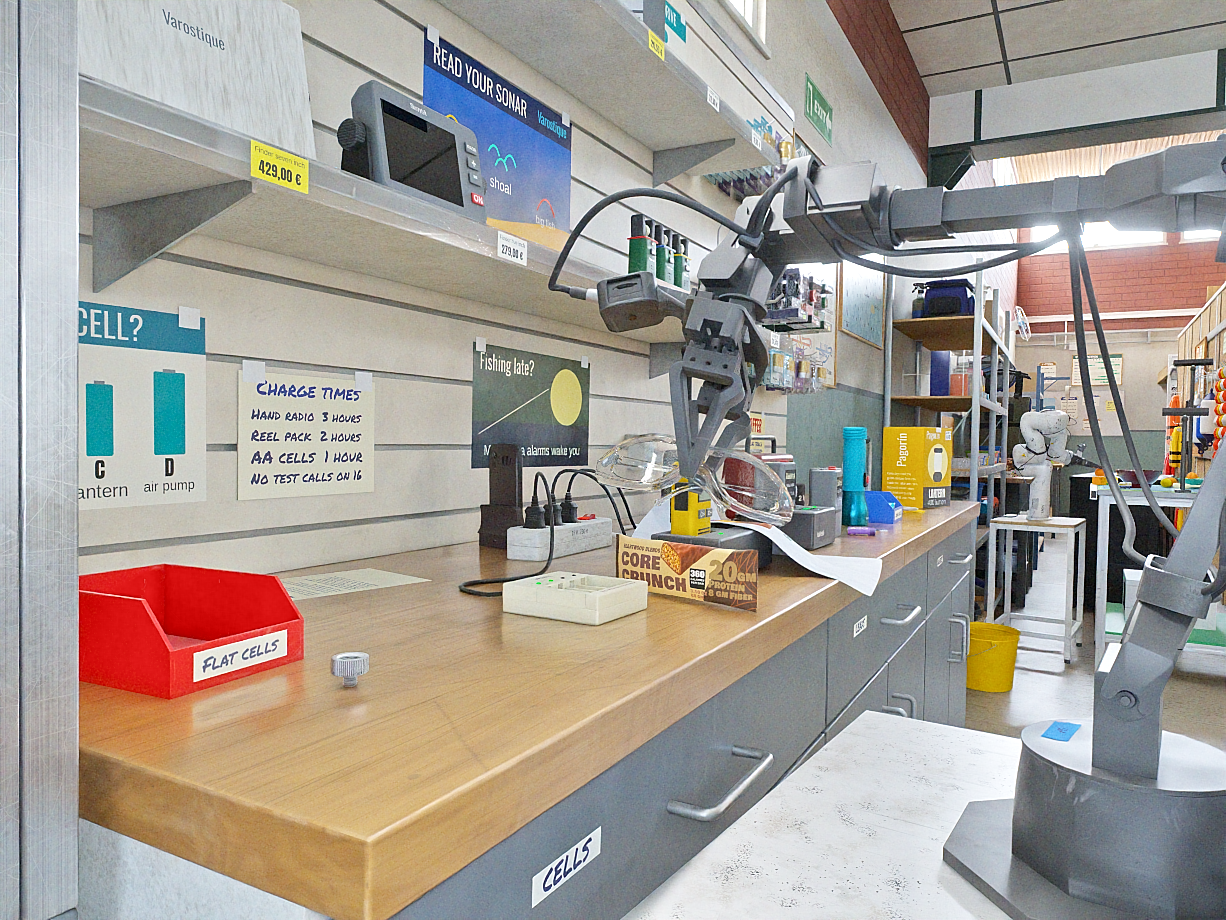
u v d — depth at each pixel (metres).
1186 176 0.472
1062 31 4.344
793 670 0.945
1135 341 11.624
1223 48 4.487
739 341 0.588
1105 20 4.224
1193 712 3.412
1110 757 0.502
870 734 0.795
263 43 0.803
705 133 1.742
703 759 0.720
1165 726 3.235
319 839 0.362
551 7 1.242
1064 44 4.484
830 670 1.089
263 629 0.592
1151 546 5.280
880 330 4.084
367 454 1.134
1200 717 3.350
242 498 0.966
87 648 0.559
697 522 1.005
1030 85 4.936
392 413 1.176
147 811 0.420
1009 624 4.701
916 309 4.584
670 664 0.629
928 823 0.611
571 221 1.571
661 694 0.592
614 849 0.583
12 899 0.375
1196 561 0.497
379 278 1.147
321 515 1.071
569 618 0.765
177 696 0.531
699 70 2.064
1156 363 11.563
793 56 2.808
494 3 1.233
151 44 0.698
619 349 1.763
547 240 1.500
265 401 0.990
